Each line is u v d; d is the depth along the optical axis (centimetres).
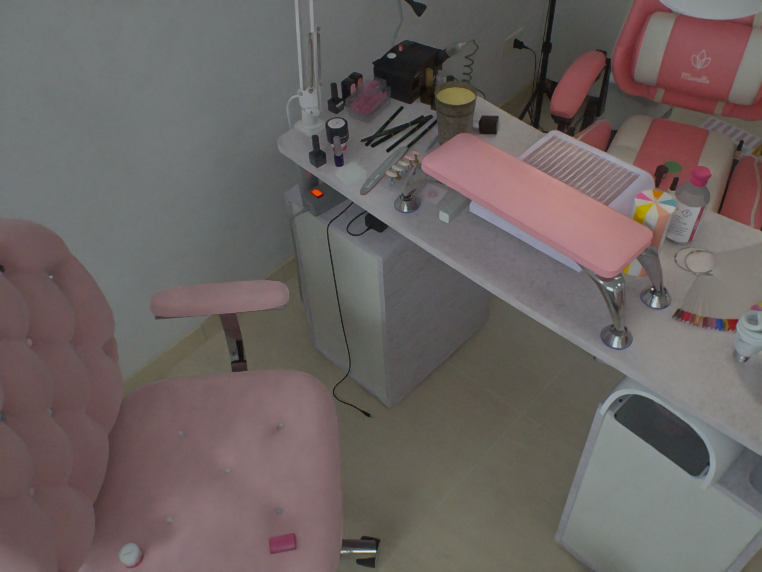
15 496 100.6
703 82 190.1
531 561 172.9
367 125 166.0
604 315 124.8
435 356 206.2
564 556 173.4
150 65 161.3
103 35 149.4
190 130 178.8
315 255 182.0
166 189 182.4
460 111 146.0
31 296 113.8
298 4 143.7
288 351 219.0
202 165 187.5
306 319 227.4
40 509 105.7
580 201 123.3
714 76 187.9
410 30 224.6
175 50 164.2
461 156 132.8
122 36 152.7
